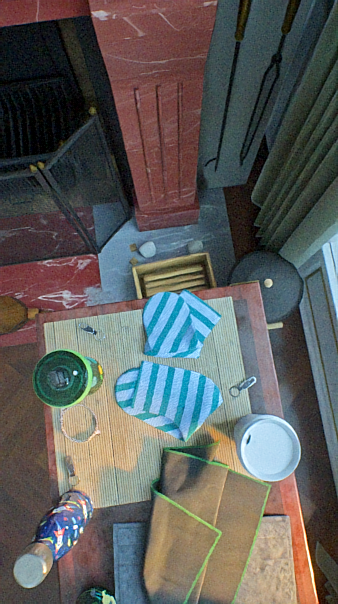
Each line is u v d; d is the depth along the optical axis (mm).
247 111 1061
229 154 1268
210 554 582
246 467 483
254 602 579
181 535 585
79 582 589
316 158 846
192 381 631
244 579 584
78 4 583
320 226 914
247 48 846
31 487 1329
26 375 1389
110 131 1017
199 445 607
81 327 650
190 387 628
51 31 1199
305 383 1378
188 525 585
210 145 1200
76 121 1505
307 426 1355
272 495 607
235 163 1332
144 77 760
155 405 623
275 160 1144
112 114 952
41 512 1316
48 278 1446
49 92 1394
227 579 583
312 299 1338
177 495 590
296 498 606
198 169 1336
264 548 591
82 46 747
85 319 652
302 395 1372
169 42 646
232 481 609
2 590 1278
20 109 1431
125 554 591
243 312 653
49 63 1310
